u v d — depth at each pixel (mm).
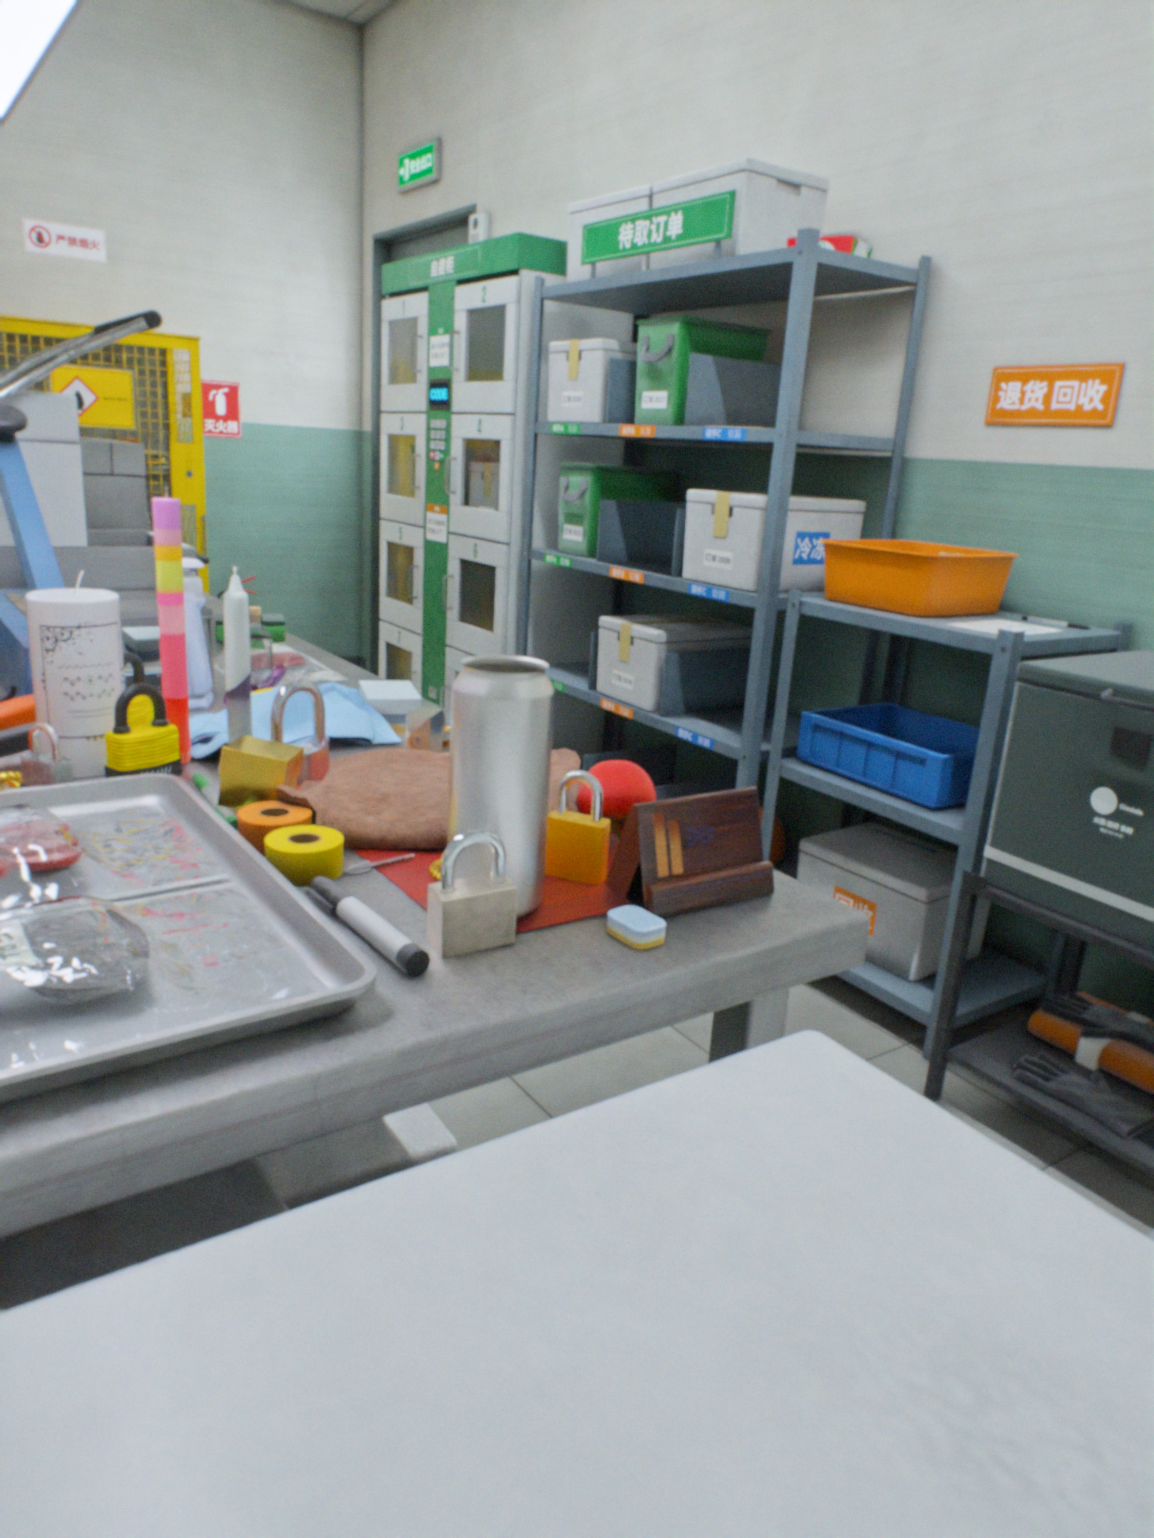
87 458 1803
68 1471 341
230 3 4356
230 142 4493
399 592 4146
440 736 1046
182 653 962
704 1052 2175
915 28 2420
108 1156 474
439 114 4204
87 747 929
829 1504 347
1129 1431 381
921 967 2311
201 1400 369
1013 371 2310
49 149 4147
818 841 2496
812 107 2686
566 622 3508
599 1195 484
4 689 1194
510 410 3188
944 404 2468
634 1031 645
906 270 2401
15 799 825
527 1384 384
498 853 652
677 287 2703
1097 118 2109
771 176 2461
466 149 4067
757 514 2449
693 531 2634
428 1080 566
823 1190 497
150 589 1564
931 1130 548
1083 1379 401
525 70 3690
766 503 2436
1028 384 2285
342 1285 423
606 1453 359
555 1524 334
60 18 582
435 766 917
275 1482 342
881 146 2530
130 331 1438
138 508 1869
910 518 2580
